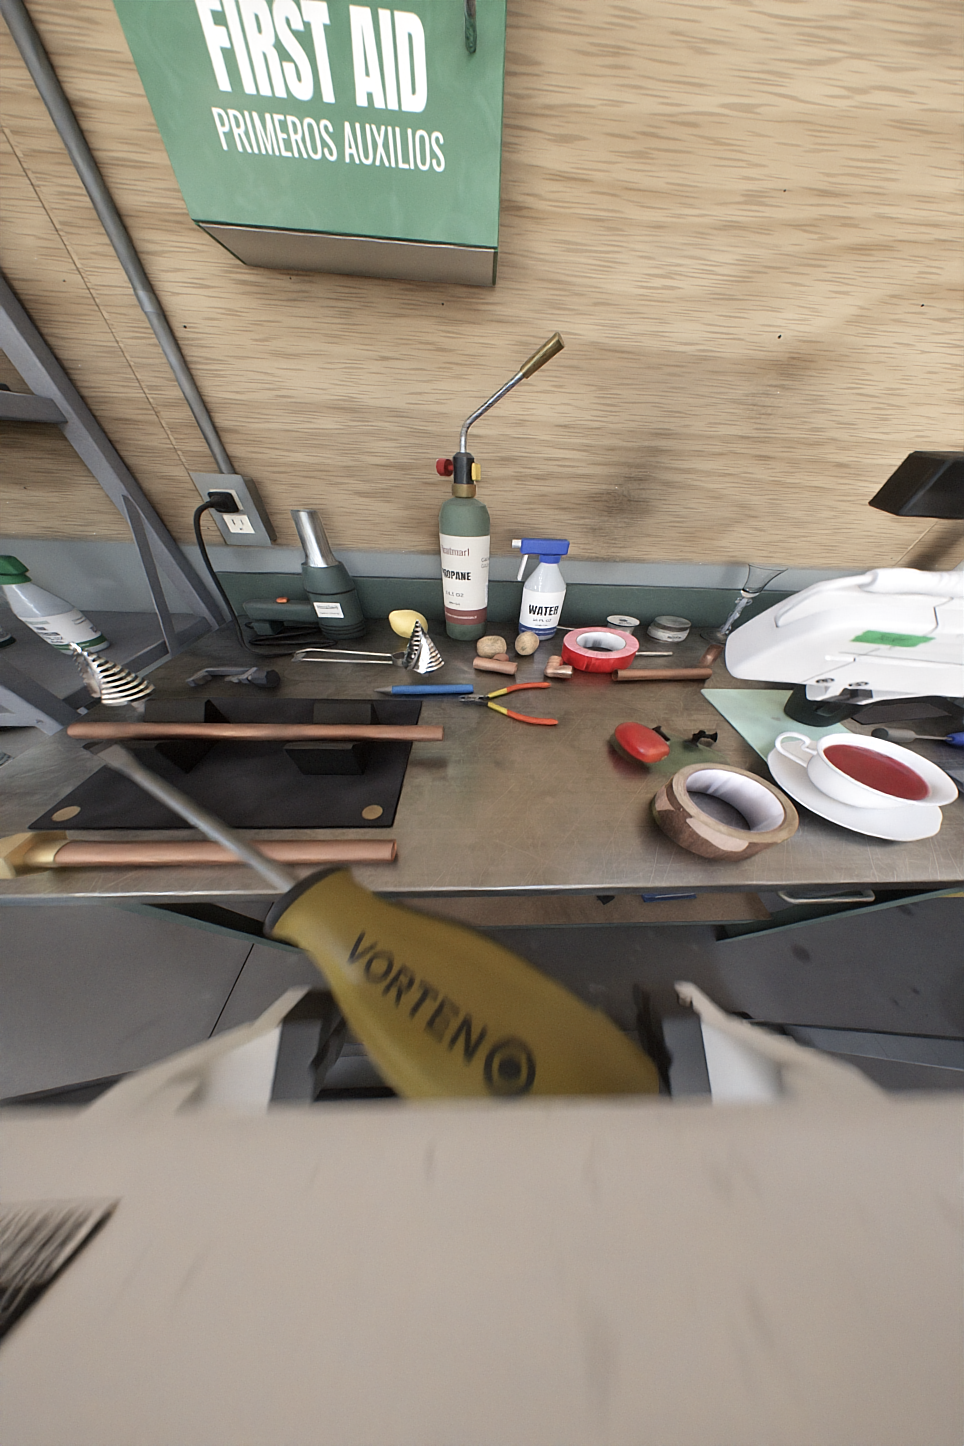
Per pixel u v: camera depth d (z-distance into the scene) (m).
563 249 0.381
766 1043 0.068
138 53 0.256
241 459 0.519
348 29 0.252
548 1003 0.076
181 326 0.416
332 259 0.361
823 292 0.409
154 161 0.335
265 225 0.314
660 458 0.533
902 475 0.161
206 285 0.393
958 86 0.317
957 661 0.166
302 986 0.835
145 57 0.257
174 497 0.555
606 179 0.349
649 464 0.538
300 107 0.273
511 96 0.315
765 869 0.300
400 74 0.265
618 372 0.457
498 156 0.292
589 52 0.301
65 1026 0.760
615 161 0.341
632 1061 0.072
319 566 0.533
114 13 0.285
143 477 0.533
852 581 0.138
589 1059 0.068
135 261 0.373
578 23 0.292
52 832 0.273
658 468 0.543
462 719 0.453
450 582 0.563
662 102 0.319
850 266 0.395
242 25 0.250
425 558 0.643
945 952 0.958
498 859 0.296
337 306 0.408
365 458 0.522
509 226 0.368
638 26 0.294
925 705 0.529
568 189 0.352
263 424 0.488
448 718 0.453
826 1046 0.590
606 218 0.366
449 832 0.316
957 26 0.297
